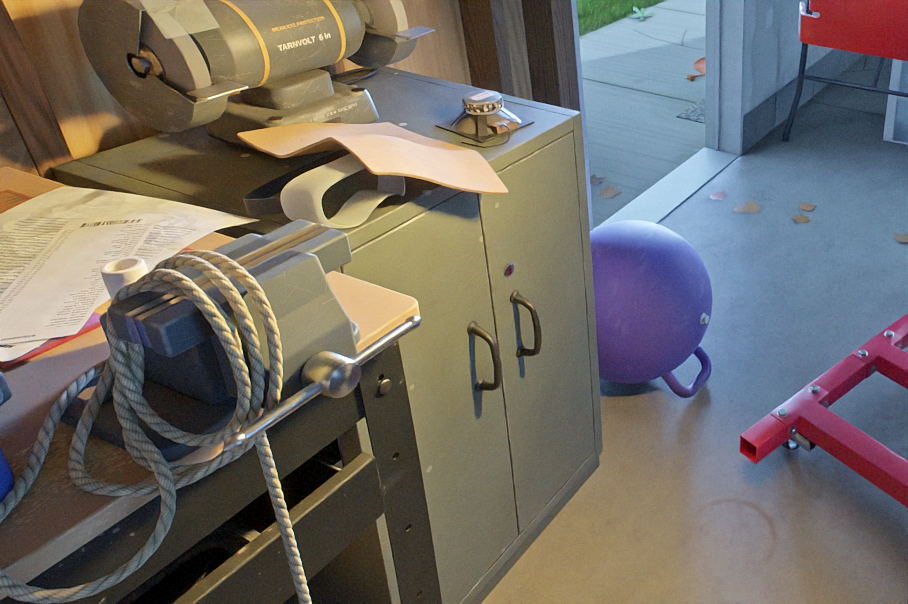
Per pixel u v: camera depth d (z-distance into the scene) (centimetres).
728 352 210.1
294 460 78.7
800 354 210.1
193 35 110.2
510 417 142.3
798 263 247.7
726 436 184.7
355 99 127.4
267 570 76.1
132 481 64.8
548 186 136.0
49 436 67.3
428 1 175.2
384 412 86.5
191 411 68.9
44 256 90.1
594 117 344.0
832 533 163.4
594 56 412.7
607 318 178.0
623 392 196.5
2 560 59.6
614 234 187.0
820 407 174.2
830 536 162.8
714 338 215.0
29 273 87.4
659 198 281.3
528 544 159.2
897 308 228.7
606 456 179.2
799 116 349.9
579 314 153.7
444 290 120.3
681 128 336.0
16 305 82.8
